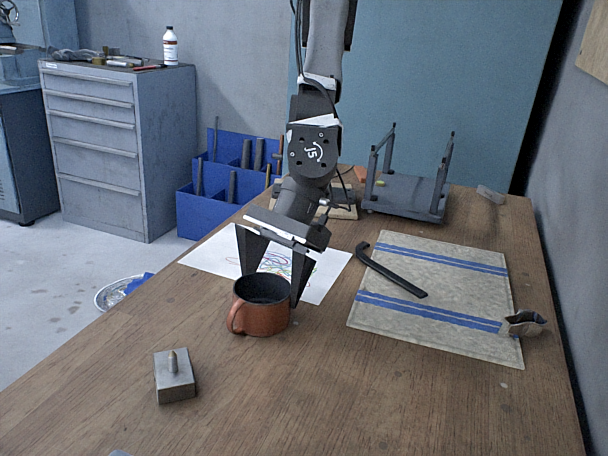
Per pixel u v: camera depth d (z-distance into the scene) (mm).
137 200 2456
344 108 1495
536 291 772
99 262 2344
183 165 2699
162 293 691
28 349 1758
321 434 485
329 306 692
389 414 516
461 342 631
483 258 855
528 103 1302
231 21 2444
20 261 2302
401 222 984
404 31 1347
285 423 495
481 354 612
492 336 648
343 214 973
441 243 898
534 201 1238
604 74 758
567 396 561
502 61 1286
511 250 901
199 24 2515
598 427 525
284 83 2467
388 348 616
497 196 1119
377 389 548
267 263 790
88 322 1922
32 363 1695
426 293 696
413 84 1392
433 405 532
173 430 477
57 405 495
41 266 2275
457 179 1450
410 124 1439
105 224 2609
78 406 496
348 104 1485
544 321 658
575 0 1329
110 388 521
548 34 1226
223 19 2456
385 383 558
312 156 543
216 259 790
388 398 537
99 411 492
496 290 758
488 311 702
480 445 488
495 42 1275
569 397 559
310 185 580
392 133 1129
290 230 591
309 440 478
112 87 2242
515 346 632
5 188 2516
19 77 2402
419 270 798
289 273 766
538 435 505
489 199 1144
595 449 520
